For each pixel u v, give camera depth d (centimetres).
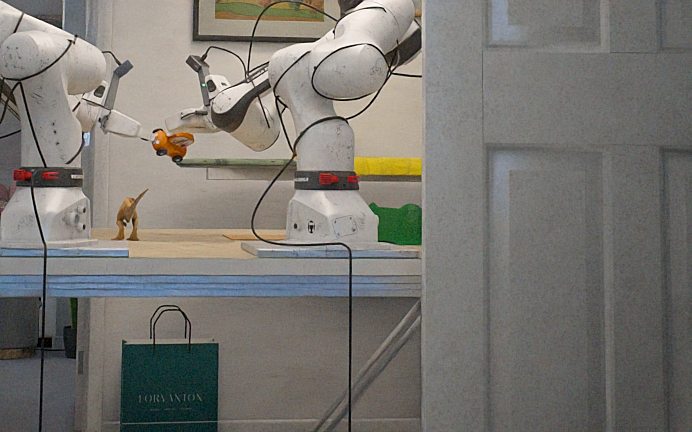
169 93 401.5
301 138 226.7
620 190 193.5
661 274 192.3
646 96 195.0
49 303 608.1
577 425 190.1
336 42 226.4
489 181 194.0
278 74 231.7
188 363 378.1
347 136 225.7
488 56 195.0
